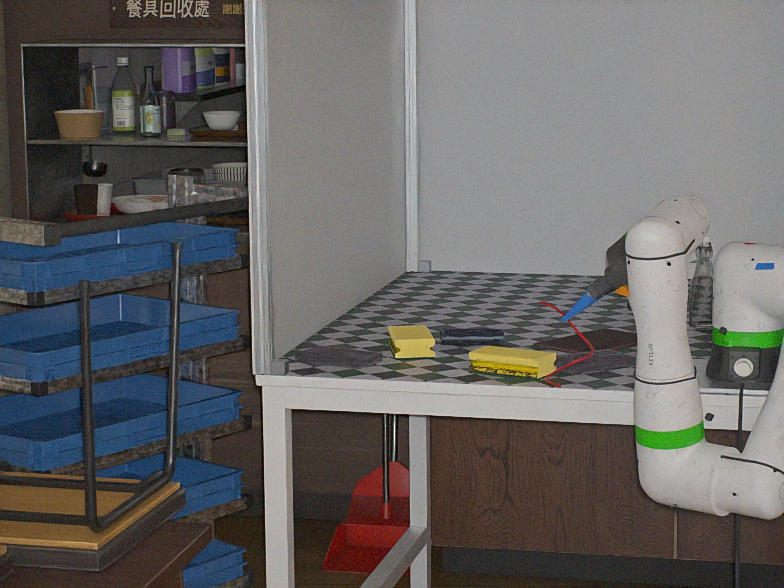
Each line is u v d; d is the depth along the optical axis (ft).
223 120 19.000
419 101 16.423
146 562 10.256
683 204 11.558
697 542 17.200
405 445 19.347
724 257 12.130
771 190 15.854
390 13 15.771
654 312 11.329
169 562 10.255
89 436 10.039
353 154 14.798
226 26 18.986
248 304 19.448
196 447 15.066
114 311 15.218
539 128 16.220
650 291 11.286
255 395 19.594
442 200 16.519
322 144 13.963
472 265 16.552
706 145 15.918
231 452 19.751
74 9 19.316
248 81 12.293
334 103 14.236
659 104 15.952
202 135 18.959
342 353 12.964
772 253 11.963
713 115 15.864
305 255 13.636
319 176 13.915
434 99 16.390
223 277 19.456
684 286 11.342
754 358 11.944
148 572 10.090
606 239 16.243
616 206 16.176
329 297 14.273
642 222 11.251
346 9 14.472
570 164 16.209
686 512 17.175
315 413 19.491
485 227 16.470
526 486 17.445
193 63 23.455
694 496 11.470
